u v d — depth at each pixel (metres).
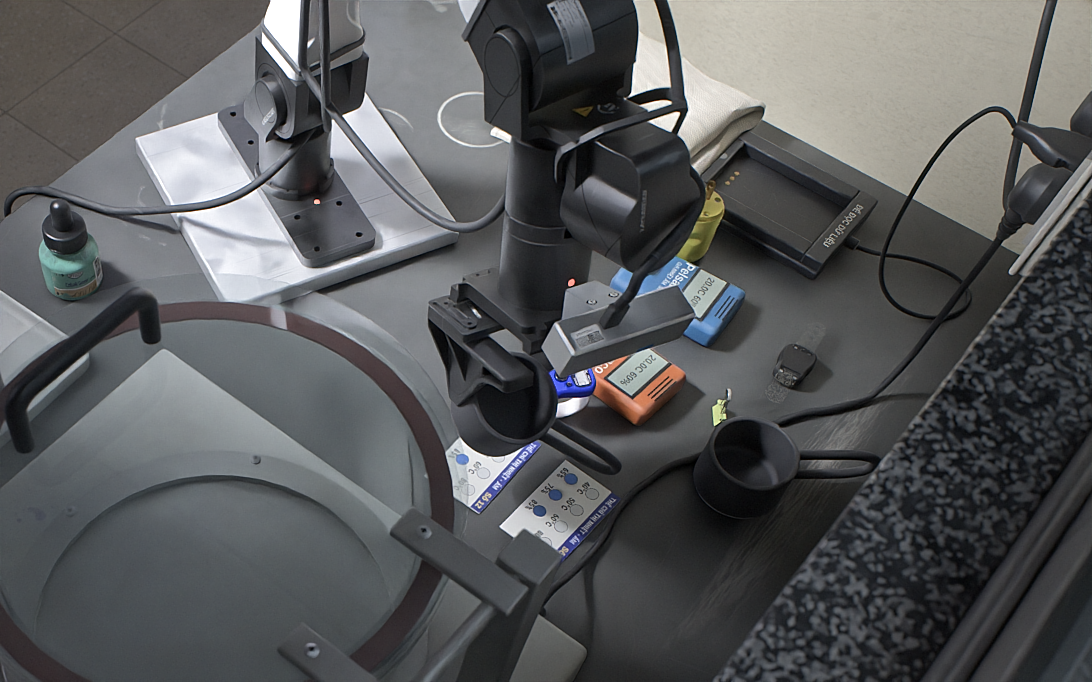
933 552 0.484
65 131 2.259
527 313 0.763
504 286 0.771
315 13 0.864
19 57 2.353
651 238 0.670
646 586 0.900
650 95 0.688
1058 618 0.395
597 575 0.904
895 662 0.462
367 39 1.179
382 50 1.172
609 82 0.699
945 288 1.034
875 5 1.047
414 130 1.121
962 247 1.056
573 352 0.698
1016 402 0.518
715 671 0.868
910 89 1.077
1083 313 0.541
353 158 1.079
